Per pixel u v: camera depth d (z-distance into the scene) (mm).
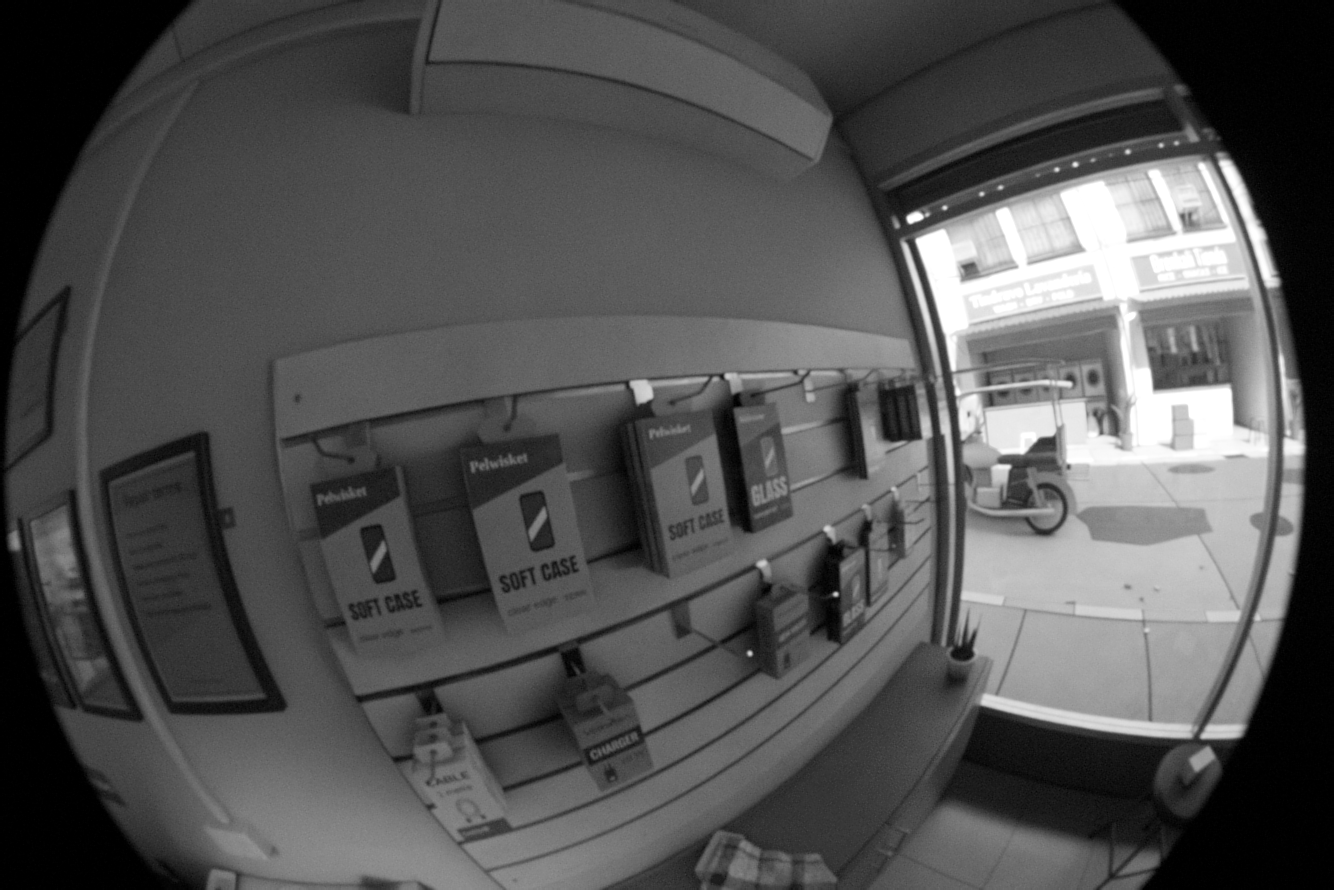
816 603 637
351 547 259
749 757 554
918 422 700
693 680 494
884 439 786
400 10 234
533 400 415
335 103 240
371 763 275
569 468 420
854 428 680
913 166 789
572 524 344
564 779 385
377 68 260
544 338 409
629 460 429
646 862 453
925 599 955
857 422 671
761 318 613
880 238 951
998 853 338
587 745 321
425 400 343
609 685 387
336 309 300
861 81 700
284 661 243
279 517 265
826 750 699
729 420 509
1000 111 423
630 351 464
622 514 450
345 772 251
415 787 285
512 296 408
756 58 410
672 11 319
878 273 897
